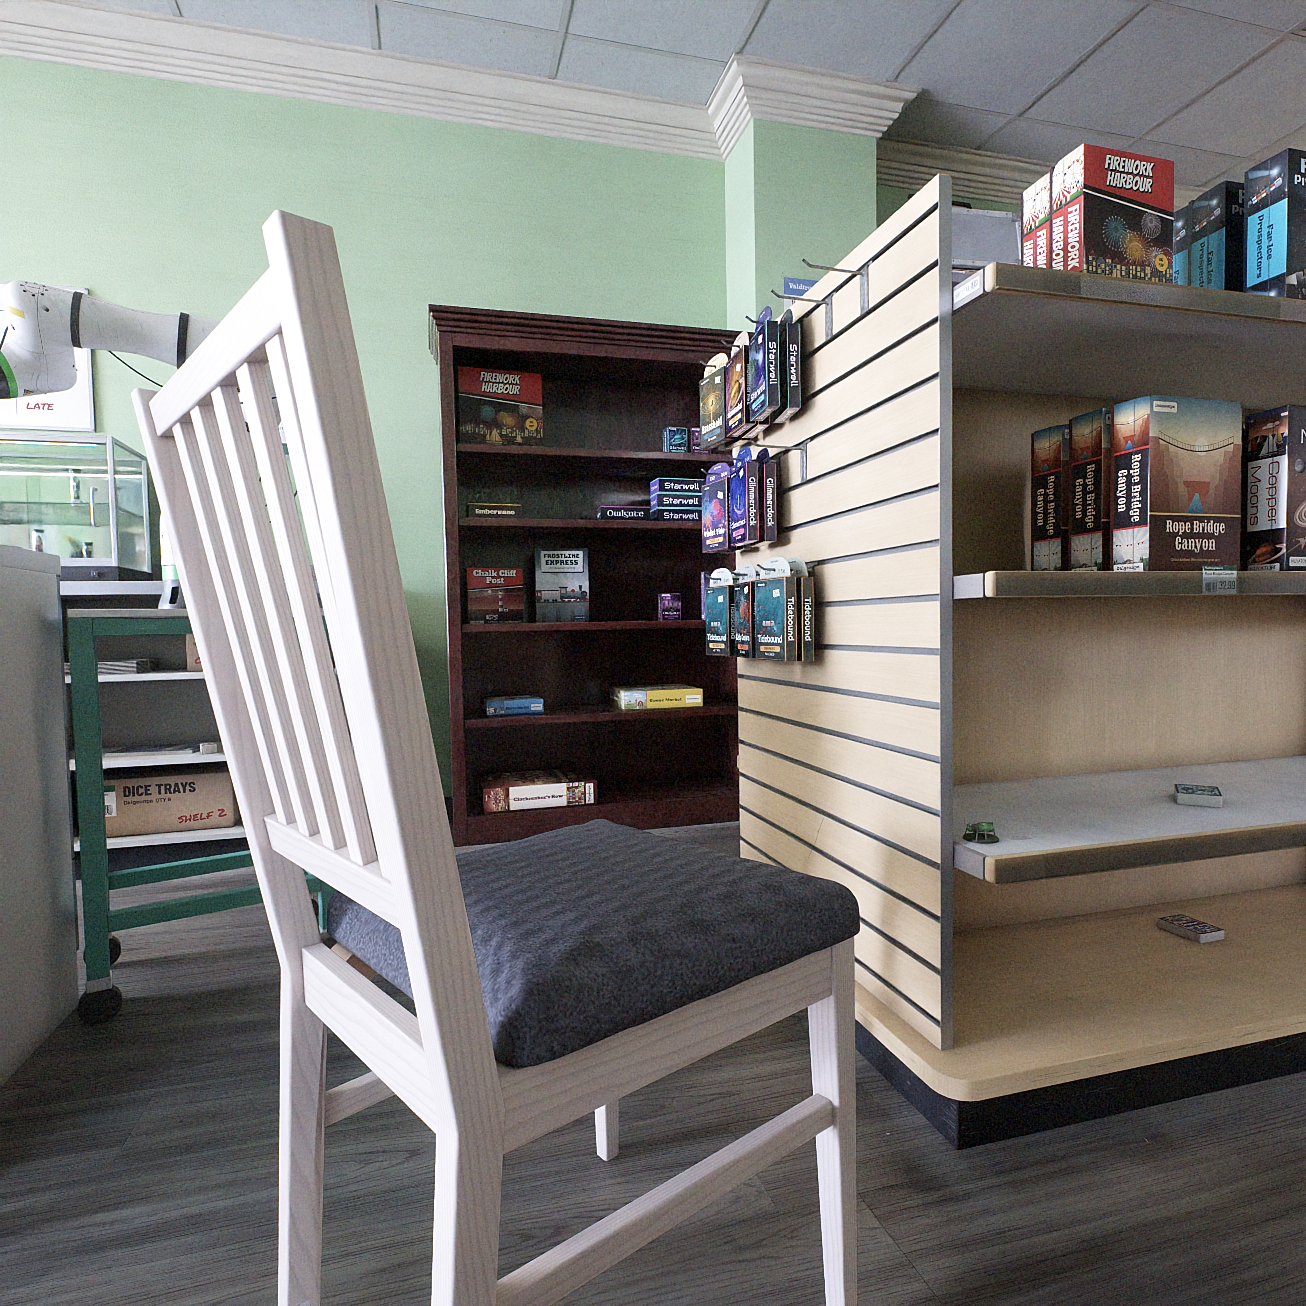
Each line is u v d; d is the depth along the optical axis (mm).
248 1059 1373
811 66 2865
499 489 3018
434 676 2990
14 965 1354
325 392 436
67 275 2623
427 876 498
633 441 3151
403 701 479
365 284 2871
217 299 2744
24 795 1405
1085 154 1193
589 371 2984
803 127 2995
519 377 2834
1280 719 1764
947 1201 1006
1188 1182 1032
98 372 2657
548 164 3029
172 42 2621
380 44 2717
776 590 1420
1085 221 1198
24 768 1408
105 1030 1484
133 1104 1248
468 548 2995
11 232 2576
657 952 648
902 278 1162
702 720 3276
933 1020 1153
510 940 643
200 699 2762
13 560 1394
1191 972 1360
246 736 756
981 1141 1110
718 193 3216
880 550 1266
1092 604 1613
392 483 2922
